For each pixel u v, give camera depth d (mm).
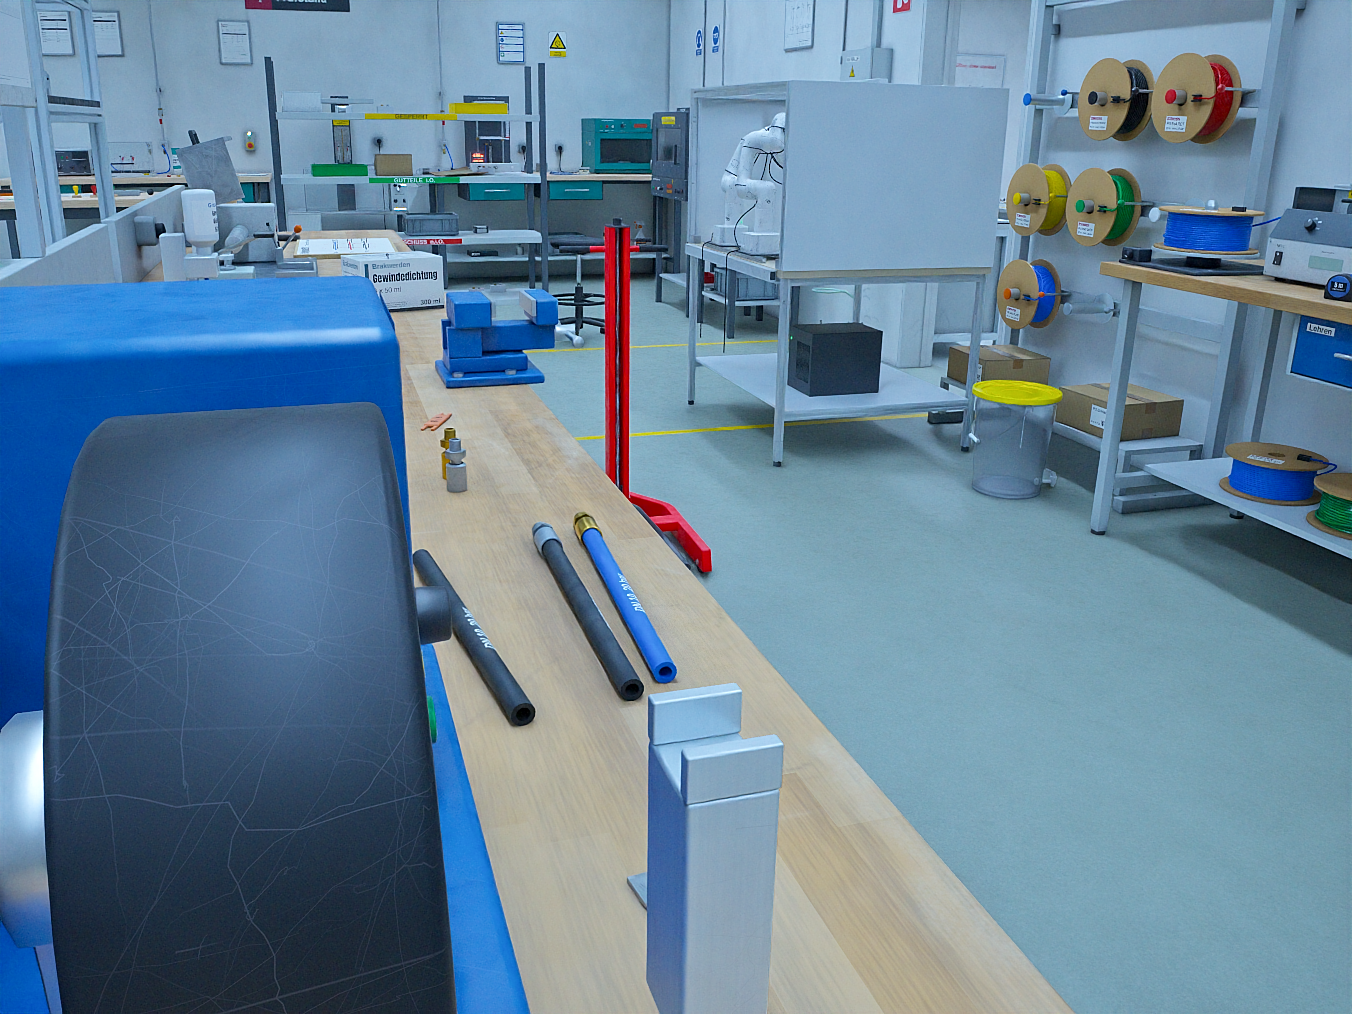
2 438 387
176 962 196
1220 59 3725
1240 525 3818
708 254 4807
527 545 1036
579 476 1243
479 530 1073
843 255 4189
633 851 600
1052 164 4640
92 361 389
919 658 2817
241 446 251
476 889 431
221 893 198
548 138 9563
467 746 699
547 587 943
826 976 512
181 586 216
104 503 228
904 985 507
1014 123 10862
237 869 200
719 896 332
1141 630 2992
